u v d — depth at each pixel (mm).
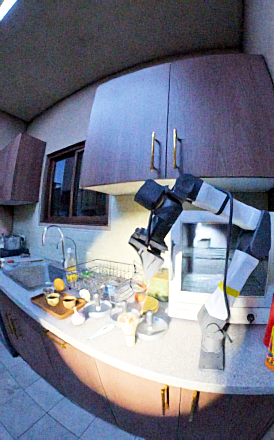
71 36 630
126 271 986
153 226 387
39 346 549
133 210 1017
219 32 715
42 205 1372
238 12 517
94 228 1122
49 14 379
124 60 998
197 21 639
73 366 467
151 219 375
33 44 558
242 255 398
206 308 436
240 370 309
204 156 587
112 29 666
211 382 281
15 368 627
